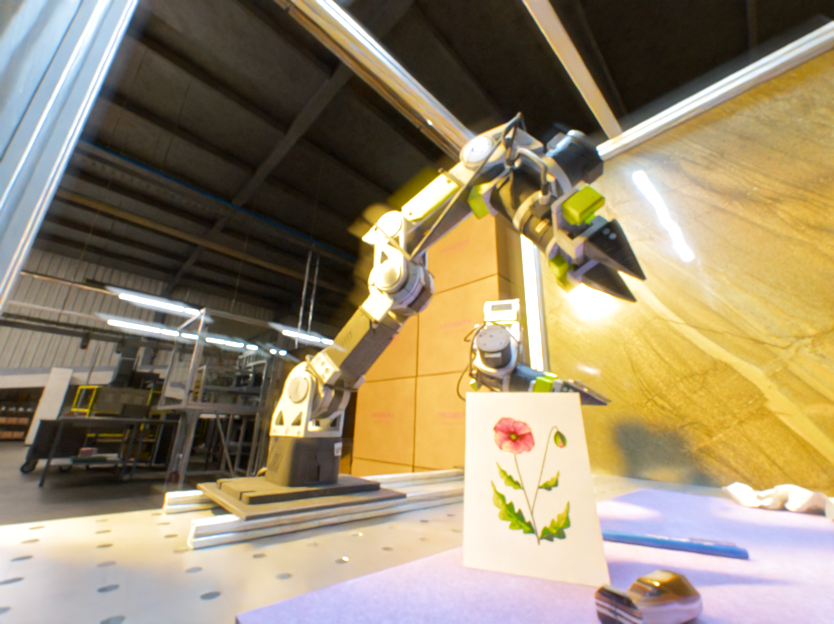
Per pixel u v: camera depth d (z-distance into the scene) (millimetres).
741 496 565
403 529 379
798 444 706
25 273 7860
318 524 376
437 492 504
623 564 290
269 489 393
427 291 448
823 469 675
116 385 9416
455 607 211
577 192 314
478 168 415
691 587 203
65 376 10094
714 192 916
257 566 269
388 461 2078
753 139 880
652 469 875
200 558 280
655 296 961
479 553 274
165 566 263
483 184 435
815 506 518
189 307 9722
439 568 268
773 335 770
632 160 1099
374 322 436
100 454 8025
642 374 940
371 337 453
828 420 685
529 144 401
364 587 232
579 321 1104
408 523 404
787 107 845
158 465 6504
